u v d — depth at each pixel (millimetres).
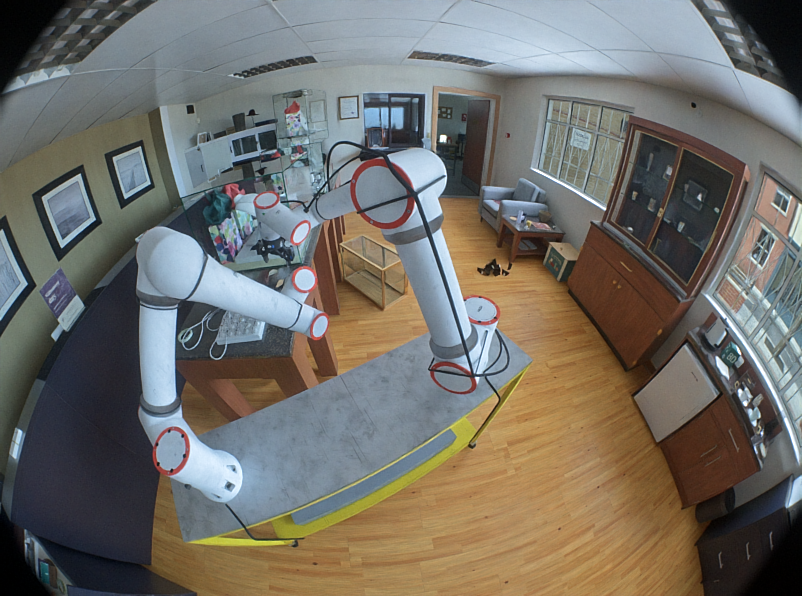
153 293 339
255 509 436
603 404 1509
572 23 671
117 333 953
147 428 365
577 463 1217
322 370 1711
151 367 366
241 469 509
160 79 1025
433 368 582
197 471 357
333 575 814
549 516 999
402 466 1055
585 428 1393
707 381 767
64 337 544
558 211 2910
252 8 636
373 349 1983
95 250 1458
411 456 1092
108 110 862
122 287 1018
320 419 644
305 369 979
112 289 924
